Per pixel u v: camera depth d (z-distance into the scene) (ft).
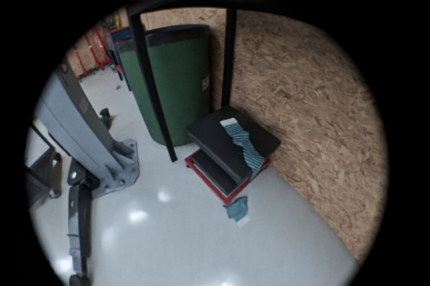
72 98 1.431
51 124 1.403
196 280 2.056
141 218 2.638
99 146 2.323
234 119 2.392
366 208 1.438
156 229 2.535
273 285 1.928
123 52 1.598
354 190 1.592
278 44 1.434
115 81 6.378
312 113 1.717
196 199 2.858
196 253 2.316
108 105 4.932
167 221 2.622
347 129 1.343
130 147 3.523
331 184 1.997
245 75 2.309
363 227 1.561
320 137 1.808
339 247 2.102
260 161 1.944
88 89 6.450
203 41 1.825
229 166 1.905
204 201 2.835
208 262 2.229
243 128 2.283
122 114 4.463
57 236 2.207
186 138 3.379
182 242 2.419
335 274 1.799
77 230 2.013
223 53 2.317
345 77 0.996
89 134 2.014
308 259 2.100
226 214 2.690
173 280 2.045
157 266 2.168
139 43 1.160
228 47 1.943
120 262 2.144
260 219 2.614
